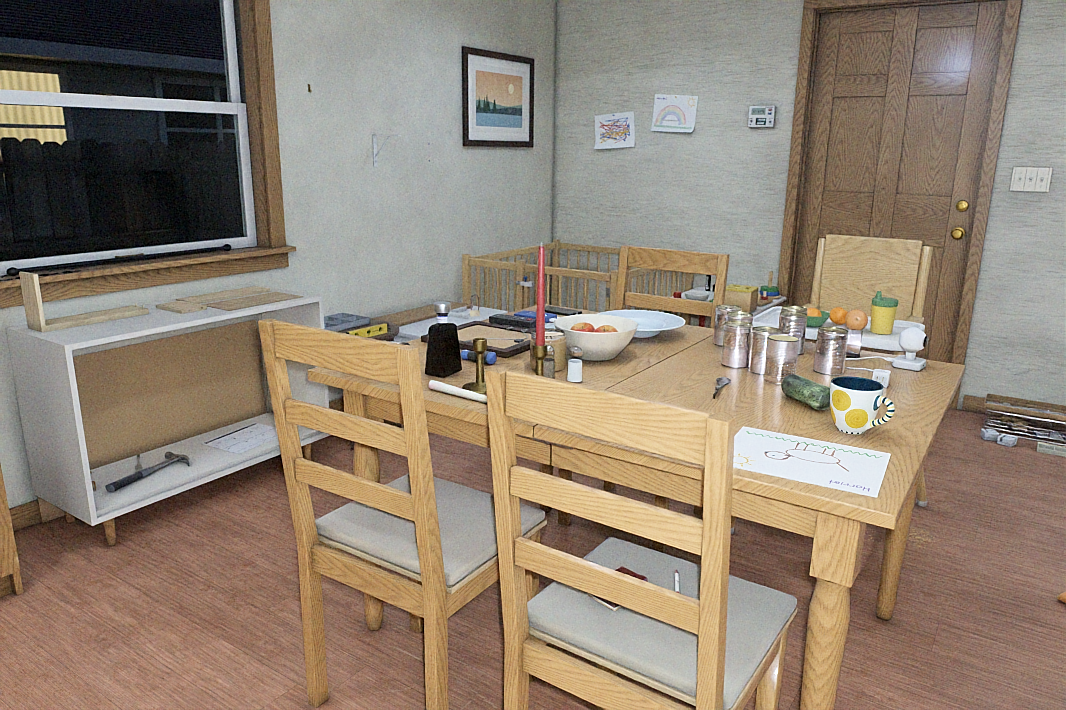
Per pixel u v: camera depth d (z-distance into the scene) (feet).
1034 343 12.434
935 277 13.268
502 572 4.449
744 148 14.405
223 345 10.584
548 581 7.829
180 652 6.640
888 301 7.515
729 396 5.767
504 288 15.975
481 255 14.626
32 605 7.274
